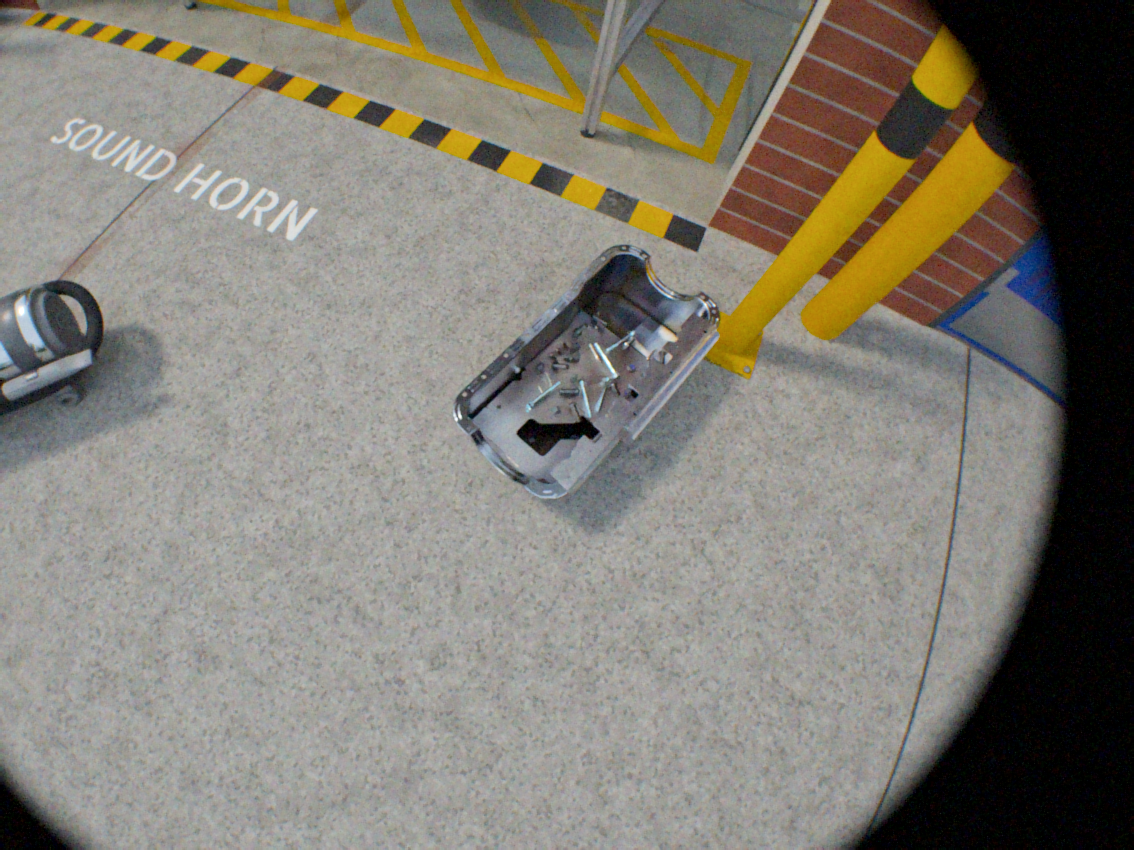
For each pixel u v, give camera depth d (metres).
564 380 1.128
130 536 1.060
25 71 1.780
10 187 1.500
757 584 1.023
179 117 1.608
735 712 0.923
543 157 1.515
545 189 1.461
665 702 0.935
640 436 1.157
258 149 1.535
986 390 1.204
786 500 1.094
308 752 0.900
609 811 0.858
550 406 1.094
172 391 1.201
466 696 0.944
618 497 1.100
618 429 0.959
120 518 1.075
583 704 0.936
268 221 1.414
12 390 1.007
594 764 0.893
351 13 1.846
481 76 1.674
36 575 1.019
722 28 1.835
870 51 0.861
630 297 1.242
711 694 0.939
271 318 1.284
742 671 0.954
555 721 0.925
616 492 1.104
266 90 1.655
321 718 0.925
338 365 1.229
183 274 1.341
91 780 0.858
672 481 1.114
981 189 0.770
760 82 1.696
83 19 1.919
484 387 1.005
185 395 1.197
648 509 1.089
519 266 1.350
